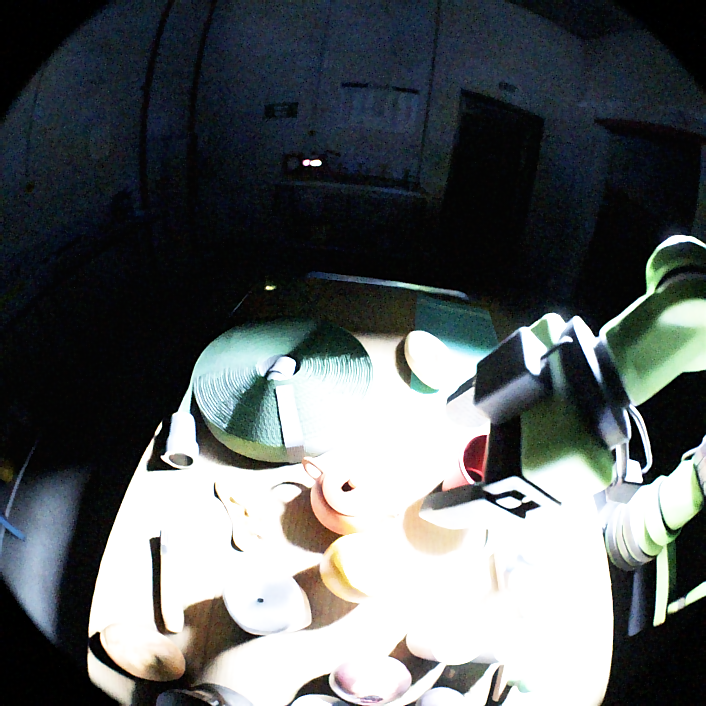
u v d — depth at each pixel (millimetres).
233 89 2065
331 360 452
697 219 730
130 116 1151
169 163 1981
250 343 458
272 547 258
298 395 386
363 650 168
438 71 1912
